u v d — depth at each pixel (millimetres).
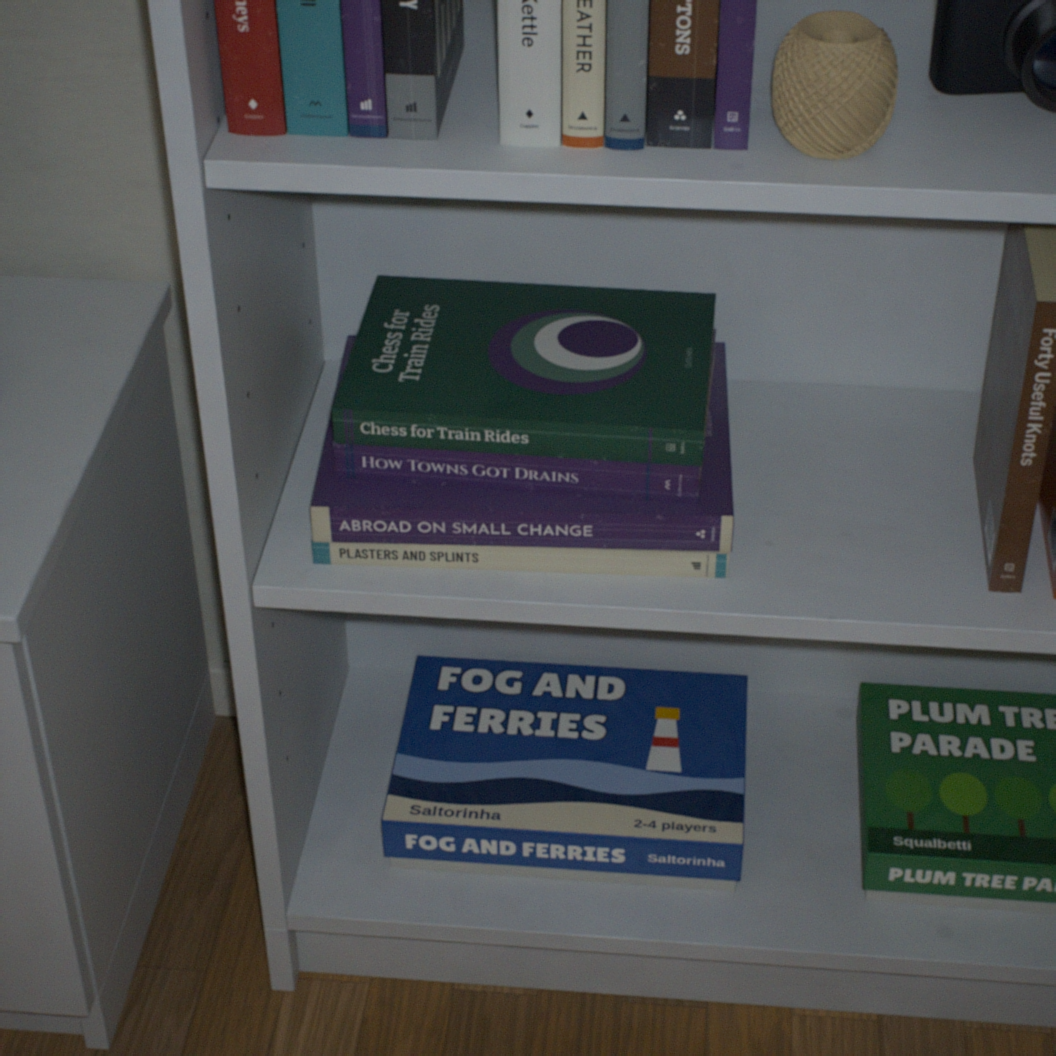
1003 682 1711
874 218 1463
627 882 1569
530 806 1560
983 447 1419
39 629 1339
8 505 1350
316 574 1374
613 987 1593
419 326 1417
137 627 1573
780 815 1627
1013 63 1212
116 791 1540
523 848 1552
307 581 1368
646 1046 1559
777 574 1371
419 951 1590
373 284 1537
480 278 1525
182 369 1643
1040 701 1649
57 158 1538
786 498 1437
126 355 1492
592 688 1665
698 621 1345
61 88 1503
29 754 1347
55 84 1501
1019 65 1185
